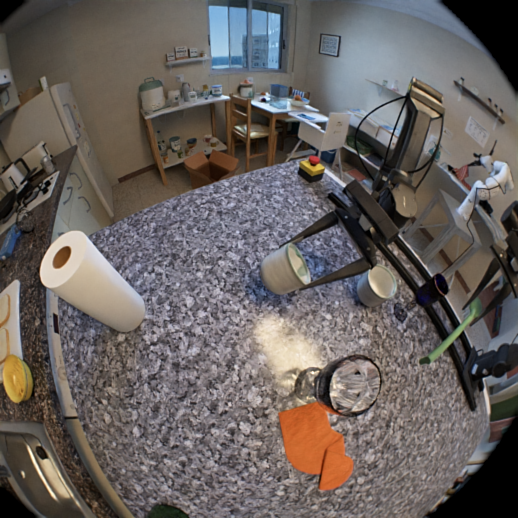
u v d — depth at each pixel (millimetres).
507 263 109
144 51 1145
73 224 847
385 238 246
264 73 1856
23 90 664
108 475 176
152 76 1415
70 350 339
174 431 265
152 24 917
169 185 2072
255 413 289
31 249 483
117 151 1876
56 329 427
